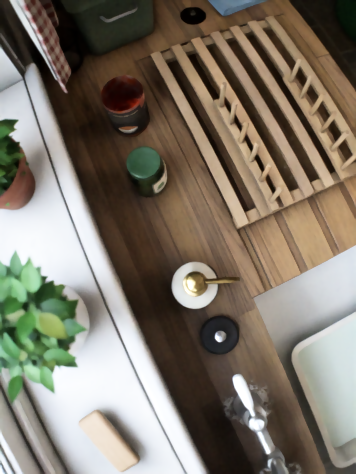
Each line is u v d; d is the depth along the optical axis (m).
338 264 0.945
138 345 0.514
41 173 0.559
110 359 0.512
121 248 0.708
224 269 0.694
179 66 0.765
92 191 0.728
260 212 0.681
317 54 0.760
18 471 0.403
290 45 0.736
